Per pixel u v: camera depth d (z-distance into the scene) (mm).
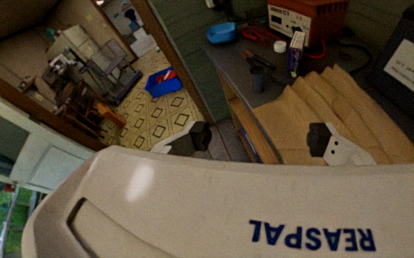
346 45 239
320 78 201
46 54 1445
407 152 96
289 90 215
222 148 1155
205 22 578
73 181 52
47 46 1526
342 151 53
